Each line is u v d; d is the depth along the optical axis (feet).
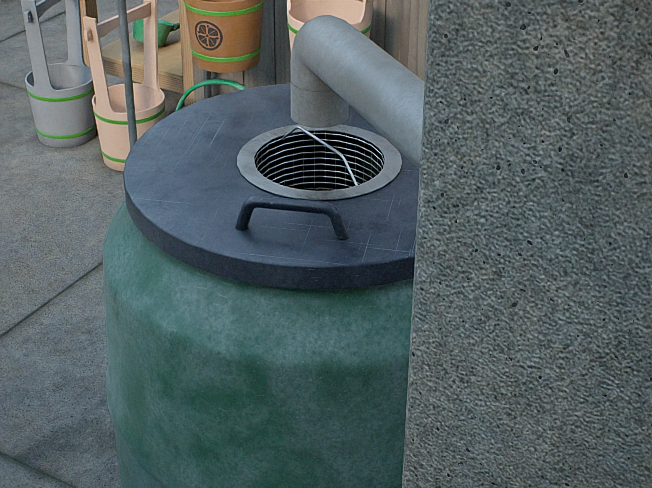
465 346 1.951
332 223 3.634
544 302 1.829
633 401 1.829
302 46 3.758
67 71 13.005
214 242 3.637
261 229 3.706
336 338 3.612
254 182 3.954
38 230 11.270
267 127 4.328
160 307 3.779
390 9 10.783
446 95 1.747
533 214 1.765
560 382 1.885
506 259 1.828
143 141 4.223
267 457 3.796
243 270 3.582
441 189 1.830
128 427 4.166
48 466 8.459
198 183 3.959
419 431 2.096
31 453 8.575
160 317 3.772
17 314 10.076
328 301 3.615
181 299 3.735
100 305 10.203
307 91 3.869
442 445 2.083
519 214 1.778
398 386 3.695
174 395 3.849
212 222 3.740
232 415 3.754
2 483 8.303
